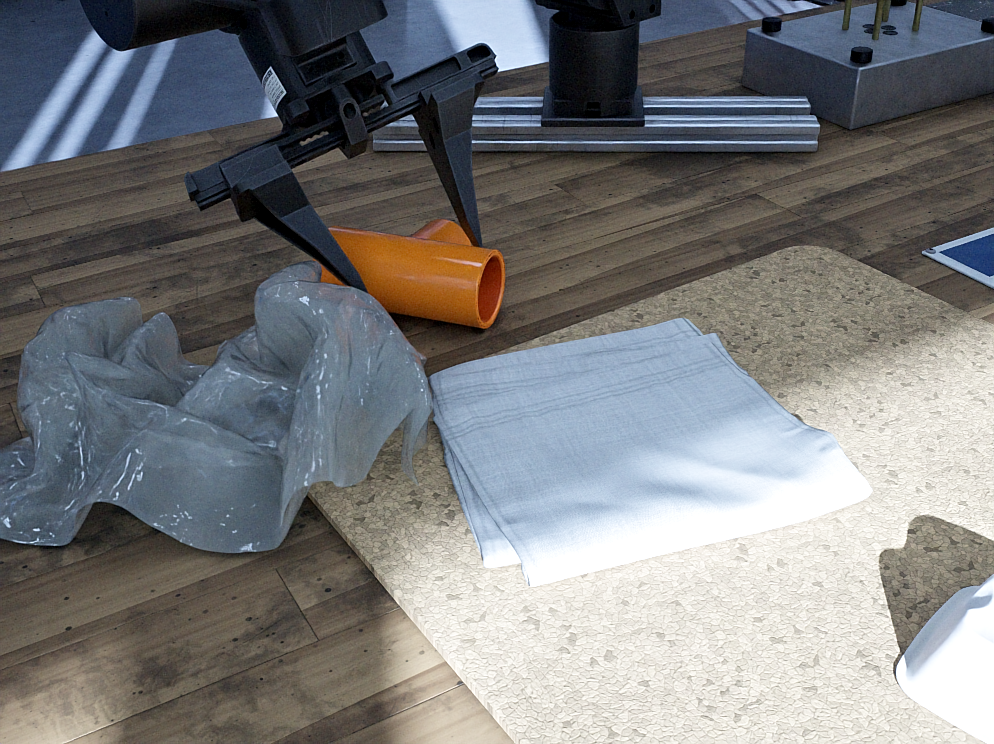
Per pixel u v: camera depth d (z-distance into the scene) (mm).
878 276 621
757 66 883
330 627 412
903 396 522
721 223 692
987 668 359
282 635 410
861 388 528
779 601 412
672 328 569
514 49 3924
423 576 428
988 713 359
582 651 394
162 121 3399
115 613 421
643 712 371
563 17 775
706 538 430
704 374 525
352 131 569
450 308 574
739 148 785
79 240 694
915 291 605
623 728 366
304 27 488
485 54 606
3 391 552
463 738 369
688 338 558
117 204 739
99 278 651
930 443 491
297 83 560
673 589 419
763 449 474
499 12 4330
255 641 408
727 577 424
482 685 382
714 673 384
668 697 376
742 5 4328
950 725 363
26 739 373
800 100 816
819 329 575
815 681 380
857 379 535
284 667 397
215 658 401
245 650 404
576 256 659
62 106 3536
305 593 428
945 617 401
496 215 710
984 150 780
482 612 411
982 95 873
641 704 374
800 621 404
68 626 416
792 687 378
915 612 406
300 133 565
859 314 586
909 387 528
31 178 780
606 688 380
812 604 411
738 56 971
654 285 627
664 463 469
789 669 385
